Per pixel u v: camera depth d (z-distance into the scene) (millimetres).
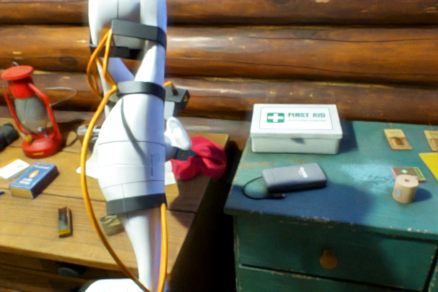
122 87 537
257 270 962
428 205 836
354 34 1098
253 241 911
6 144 1346
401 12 1014
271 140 1016
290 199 881
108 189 509
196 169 1114
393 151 1012
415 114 1145
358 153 1015
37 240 950
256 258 940
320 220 824
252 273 972
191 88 1300
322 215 831
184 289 1017
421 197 859
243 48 1169
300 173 922
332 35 1111
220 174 1150
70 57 1332
